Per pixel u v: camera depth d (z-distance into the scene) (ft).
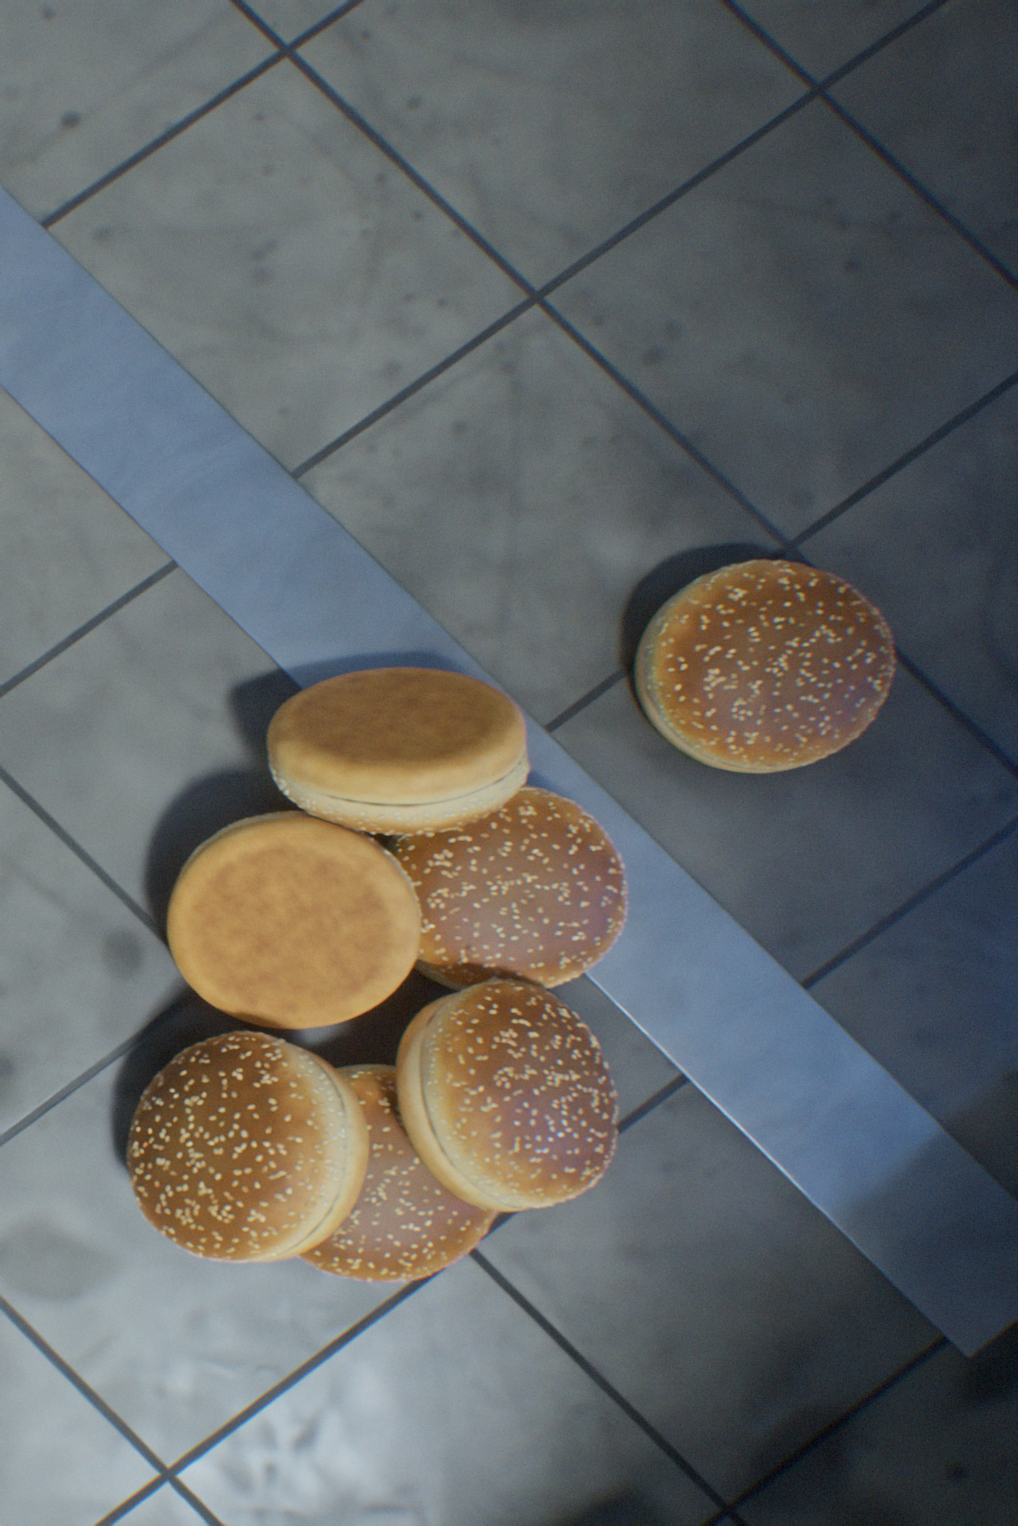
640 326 2.708
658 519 2.689
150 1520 2.582
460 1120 2.297
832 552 2.691
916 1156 2.629
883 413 2.706
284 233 2.706
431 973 2.554
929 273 2.721
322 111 2.719
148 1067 2.623
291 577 2.666
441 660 2.663
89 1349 2.596
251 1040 2.405
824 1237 2.626
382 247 2.708
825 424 2.703
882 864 2.663
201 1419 2.592
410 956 2.399
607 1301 2.614
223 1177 2.316
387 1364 2.602
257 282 2.701
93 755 2.651
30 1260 2.602
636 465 2.694
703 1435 2.605
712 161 2.726
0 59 2.715
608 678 2.673
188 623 2.666
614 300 2.709
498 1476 2.595
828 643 2.500
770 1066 2.634
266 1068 2.346
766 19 2.742
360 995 2.428
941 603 2.689
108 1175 2.612
